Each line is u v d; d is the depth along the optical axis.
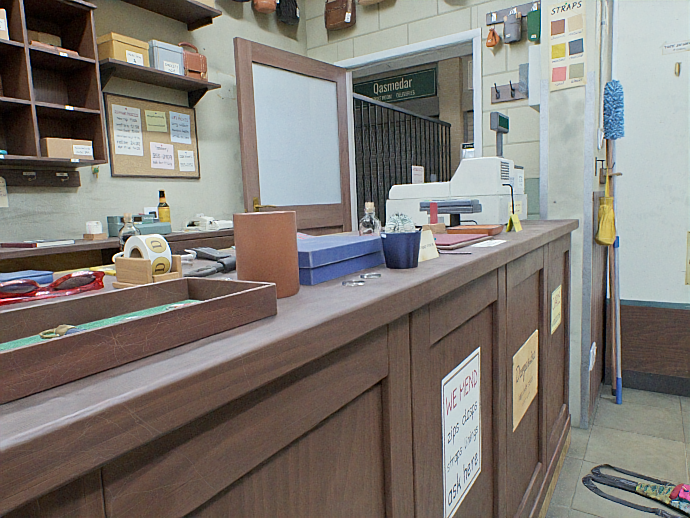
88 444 0.252
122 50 2.279
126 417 0.270
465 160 1.607
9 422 0.241
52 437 0.237
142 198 2.621
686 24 2.169
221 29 3.058
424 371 0.676
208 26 2.969
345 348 0.501
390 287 0.569
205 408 0.318
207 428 0.347
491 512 1.046
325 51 3.718
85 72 2.161
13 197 2.094
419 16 3.274
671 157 2.259
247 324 0.420
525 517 1.284
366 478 0.573
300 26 3.726
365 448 0.569
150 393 0.283
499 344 1.008
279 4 3.367
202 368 0.316
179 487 0.328
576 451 1.894
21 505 0.227
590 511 1.535
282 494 0.441
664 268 2.328
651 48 2.250
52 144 2.004
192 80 2.612
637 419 2.137
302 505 0.468
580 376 2.056
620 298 2.447
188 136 2.851
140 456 0.302
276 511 0.435
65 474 0.243
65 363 0.290
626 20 2.290
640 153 2.325
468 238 1.048
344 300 0.505
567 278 1.815
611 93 2.132
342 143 3.635
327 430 0.500
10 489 0.222
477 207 1.458
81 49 2.157
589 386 2.062
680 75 2.203
